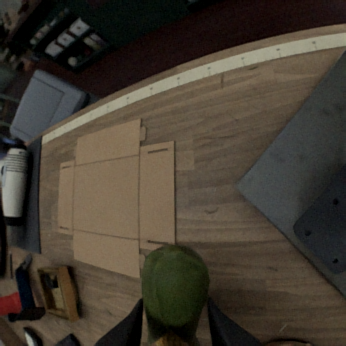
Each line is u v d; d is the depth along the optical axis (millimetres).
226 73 261
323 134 185
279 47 231
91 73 1967
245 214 227
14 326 519
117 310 292
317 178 183
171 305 141
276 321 189
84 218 347
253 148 233
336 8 932
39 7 1219
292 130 200
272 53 234
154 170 289
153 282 146
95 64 1965
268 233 212
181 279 144
